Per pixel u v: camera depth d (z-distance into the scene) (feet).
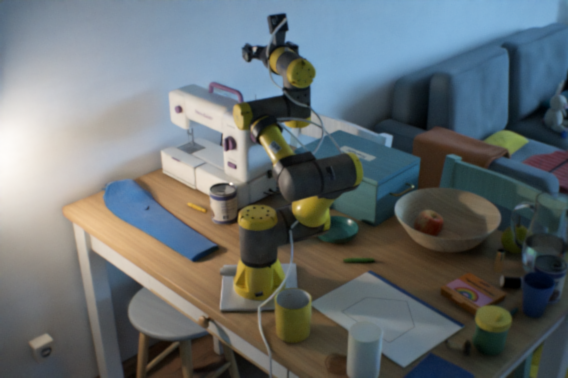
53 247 7.128
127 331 8.250
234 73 8.065
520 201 6.683
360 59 9.600
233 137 6.690
